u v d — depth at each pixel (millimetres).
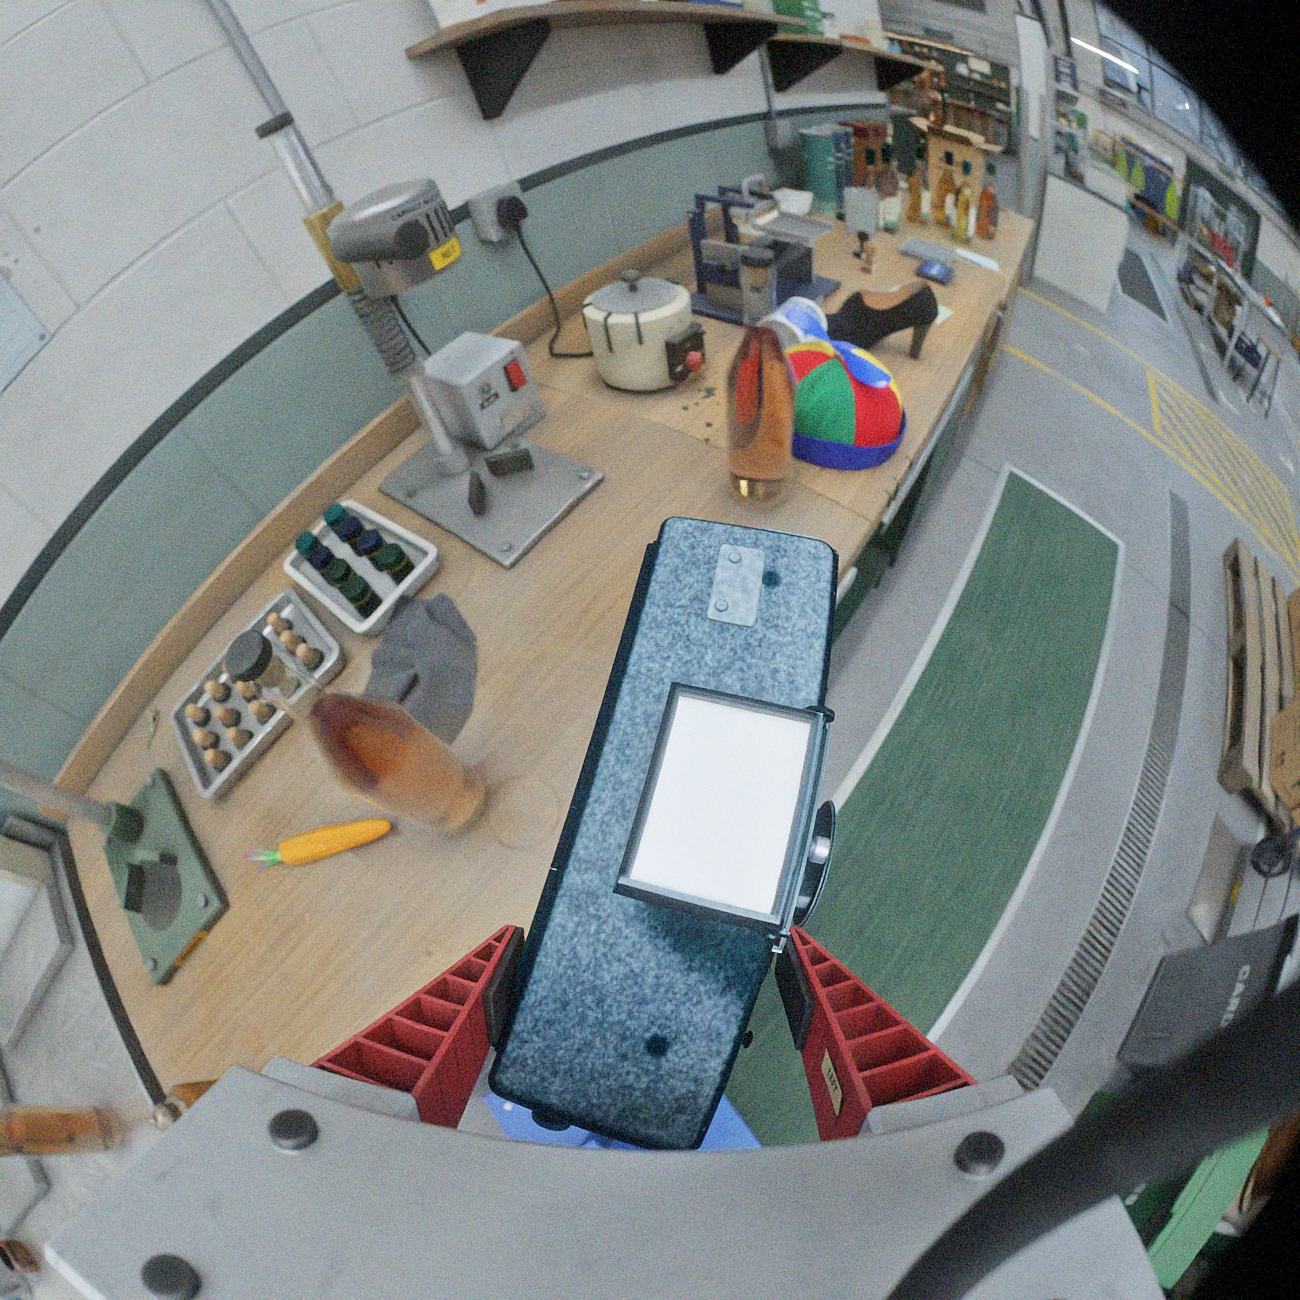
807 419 551
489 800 525
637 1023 107
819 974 104
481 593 639
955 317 671
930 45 2855
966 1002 884
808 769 111
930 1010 908
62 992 557
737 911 105
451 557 679
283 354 636
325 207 383
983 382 1419
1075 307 1724
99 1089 472
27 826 640
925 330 579
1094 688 1049
